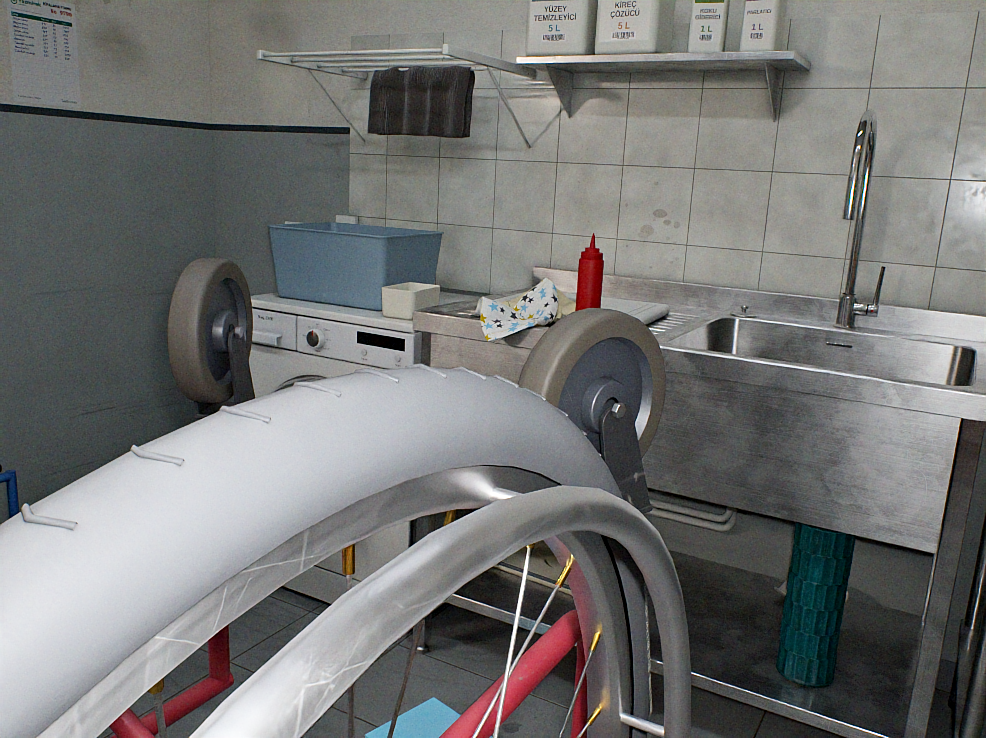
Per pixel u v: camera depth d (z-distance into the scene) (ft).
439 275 8.747
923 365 6.352
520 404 1.025
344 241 7.289
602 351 2.041
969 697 5.185
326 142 9.192
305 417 0.708
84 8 8.399
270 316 7.522
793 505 5.334
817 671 5.796
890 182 6.549
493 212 8.306
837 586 5.662
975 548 6.735
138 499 0.574
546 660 1.912
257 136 9.661
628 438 2.090
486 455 0.957
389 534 7.305
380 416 0.774
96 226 8.884
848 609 6.968
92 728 0.563
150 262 9.536
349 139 9.034
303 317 7.339
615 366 2.080
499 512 0.786
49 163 8.334
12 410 8.401
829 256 6.860
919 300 6.595
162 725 0.681
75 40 8.365
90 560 0.533
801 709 5.603
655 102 7.333
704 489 5.607
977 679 5.129
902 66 6.371
